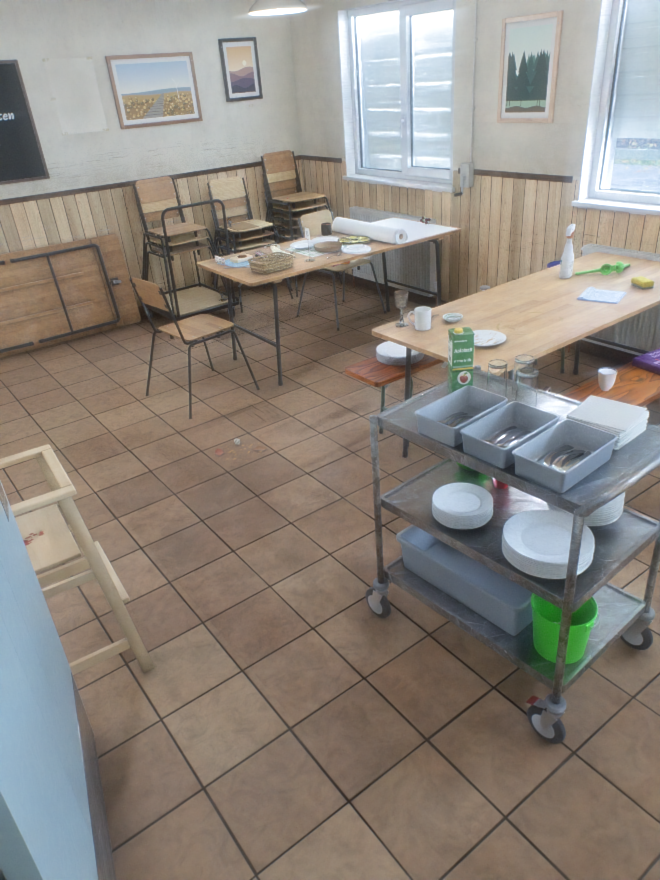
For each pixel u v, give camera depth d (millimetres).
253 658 2389
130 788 1990
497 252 4889
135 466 3649
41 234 5274
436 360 3488
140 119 5403
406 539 2399
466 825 1826
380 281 5925
